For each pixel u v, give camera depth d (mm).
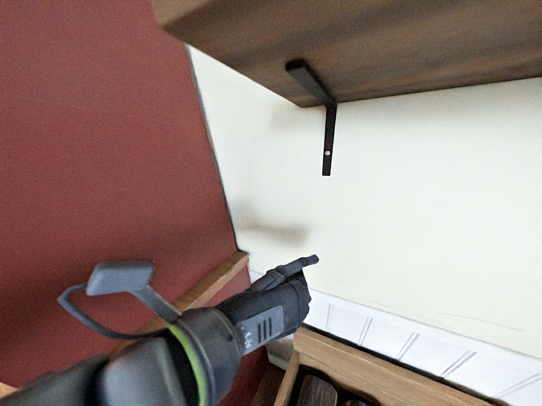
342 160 230
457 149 179
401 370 372
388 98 181
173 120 231
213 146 307
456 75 128
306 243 331
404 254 261
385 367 378
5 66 122
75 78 151
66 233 162
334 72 116
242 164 300
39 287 154
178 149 244
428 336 313
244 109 250
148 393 73
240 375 513
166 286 265
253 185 314
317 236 312
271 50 88
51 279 159
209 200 311
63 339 173
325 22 69
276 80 127
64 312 170
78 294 177
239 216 372
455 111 166
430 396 357
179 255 276
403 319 318
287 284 158
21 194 137
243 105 248
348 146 219
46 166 145
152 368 79
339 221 278
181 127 242
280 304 142
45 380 65
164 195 238
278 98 224
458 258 232
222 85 246
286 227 332
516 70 122
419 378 359
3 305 139
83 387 70
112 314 207
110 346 212
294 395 586
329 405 446
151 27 192
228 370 96
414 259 258
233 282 393
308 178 263
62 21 140
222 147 300
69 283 170
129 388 72
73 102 152
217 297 350
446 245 230
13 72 125
